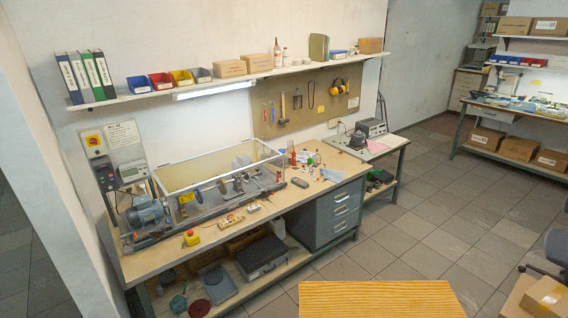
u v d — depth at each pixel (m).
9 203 3.563
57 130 1.701
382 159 4.322
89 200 1.940
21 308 2.295
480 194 3.486
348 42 2.823
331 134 3.155
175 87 1.827
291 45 2.449
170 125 2.083
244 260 2.246
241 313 2.211
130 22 1.725
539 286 1.805
